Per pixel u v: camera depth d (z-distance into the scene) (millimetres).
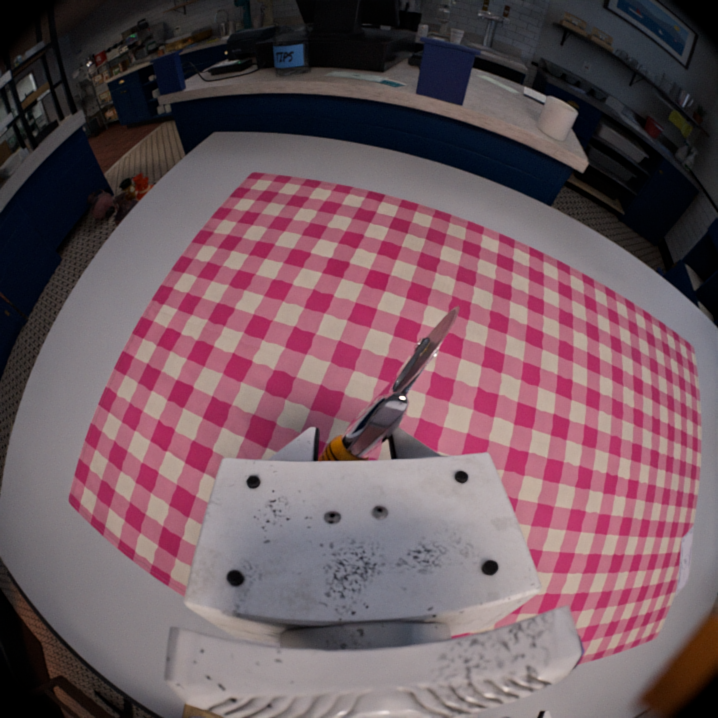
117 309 455
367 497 122
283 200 563
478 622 94
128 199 1682
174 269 489
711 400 454
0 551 205
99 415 379
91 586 262
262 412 405
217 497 116
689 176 1118
